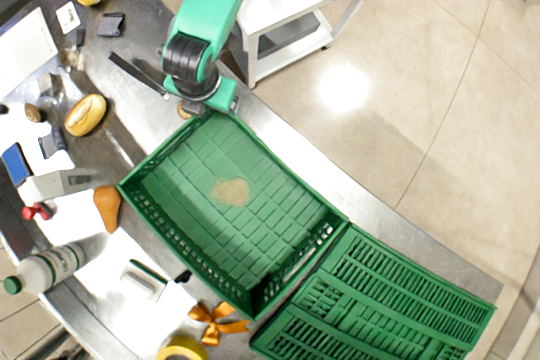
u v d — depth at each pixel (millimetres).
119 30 701
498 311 951
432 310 431
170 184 537
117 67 650
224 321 397
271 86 1545
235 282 441
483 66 1862
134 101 618
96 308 343
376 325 418
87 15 702
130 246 447
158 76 663
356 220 565
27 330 530
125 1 748
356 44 1774
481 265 1128
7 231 329
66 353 382
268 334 377
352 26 1838
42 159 487
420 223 1257
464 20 2053
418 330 399
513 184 1419
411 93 1661
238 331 386
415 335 403
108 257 419
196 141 599
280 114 1473
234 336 380
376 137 1488
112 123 579
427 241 550
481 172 1447
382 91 1638
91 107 543
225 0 335
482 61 1883
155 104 626
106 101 602
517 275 1080
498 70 1868
